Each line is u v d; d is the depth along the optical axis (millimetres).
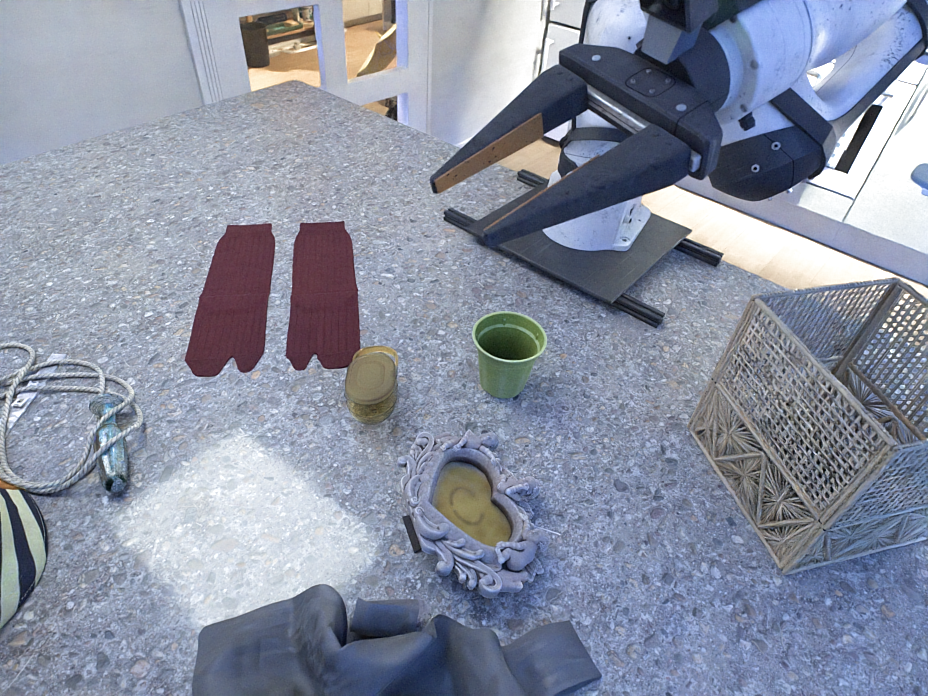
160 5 1677
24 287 889
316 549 604
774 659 545
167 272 933
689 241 1041
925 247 2425
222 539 607
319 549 604
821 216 2702
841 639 561
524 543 577
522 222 338
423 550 568
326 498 649
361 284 934
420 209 1113
